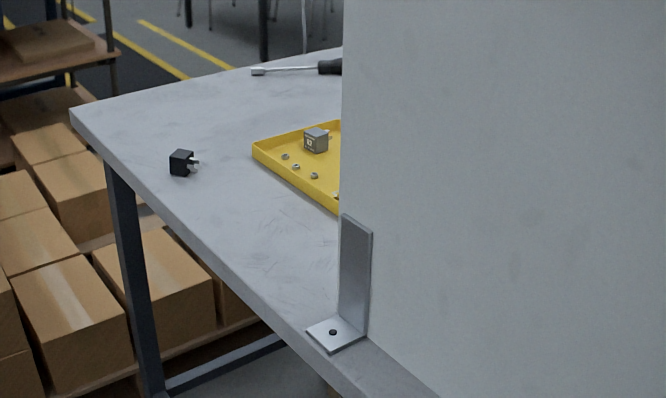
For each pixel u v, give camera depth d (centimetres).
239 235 80.9
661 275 37.6
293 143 102.4
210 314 172.4
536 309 46.6
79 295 159.5
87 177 211.6
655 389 39.8
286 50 420.1
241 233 81.2
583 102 38.8
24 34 270.5
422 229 54.3
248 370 179.9
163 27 464.2
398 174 54.7
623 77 36.1
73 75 312.7
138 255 127.6
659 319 38.4
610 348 42.1
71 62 246.6
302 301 70.3
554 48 39.3
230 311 175.4
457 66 46.2
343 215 62.1
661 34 33.4
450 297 53.9
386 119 54.0
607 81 37.1
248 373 178.9
